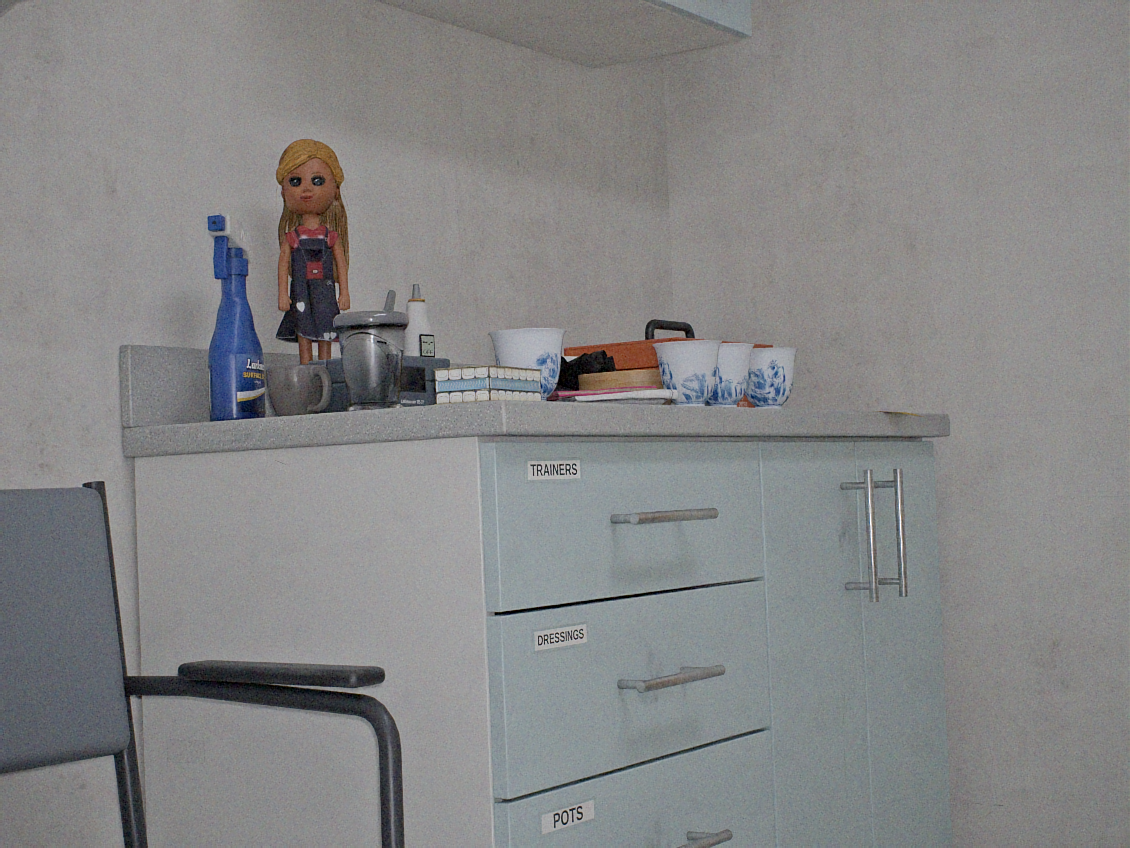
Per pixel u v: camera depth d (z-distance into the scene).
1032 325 2.680
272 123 2.227
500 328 2.601
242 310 2.007
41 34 1.934
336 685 1.623
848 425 2.344
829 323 2.859
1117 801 2.605
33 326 1.904
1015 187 2.697
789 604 2.227
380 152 2.398
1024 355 2.687
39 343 1.909
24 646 1.693
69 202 1.954
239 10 2.189
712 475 2.085
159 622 1.973
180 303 2.082
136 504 1.994
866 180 2.827
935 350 2.762
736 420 2.094
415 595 1.782
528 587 1.770
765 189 2.922
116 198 2.010
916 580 2.554
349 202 2.340
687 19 2.566
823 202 2.867
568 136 2.777
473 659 1.743
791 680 2.220
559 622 1.811
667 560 1.991
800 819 2.220
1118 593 2.607
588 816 1.831
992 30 2.718
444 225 2.505
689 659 2.019
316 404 1.934
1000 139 2.710
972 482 2.728
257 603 1.895
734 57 2.956
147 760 1.981
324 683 1.631
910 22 2.790
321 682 1.633
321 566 1.848
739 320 2.946
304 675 1.646
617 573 1.905
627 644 1.913
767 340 2.918
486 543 1.740
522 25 2.561
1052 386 2.663
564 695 1.811
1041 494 2.670
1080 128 2.644
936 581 2.613
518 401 1.736
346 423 1.819
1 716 1.660
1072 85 2.651
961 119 2.744
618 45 2.700
